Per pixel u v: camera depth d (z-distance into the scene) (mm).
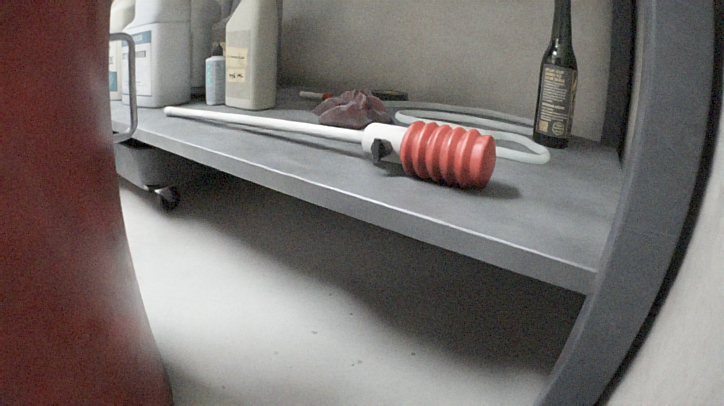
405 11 785
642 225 156
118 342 216
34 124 135
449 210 283
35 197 142
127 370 223
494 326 450
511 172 380
